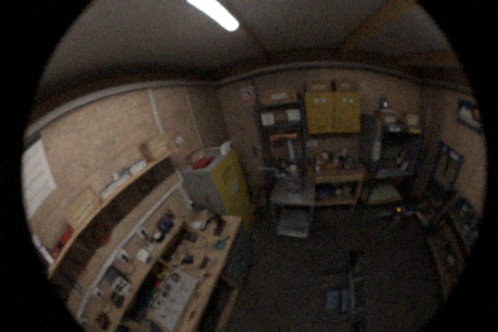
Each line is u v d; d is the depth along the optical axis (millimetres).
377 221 1556
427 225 741
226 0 353
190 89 1465
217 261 934
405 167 1270
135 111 795
